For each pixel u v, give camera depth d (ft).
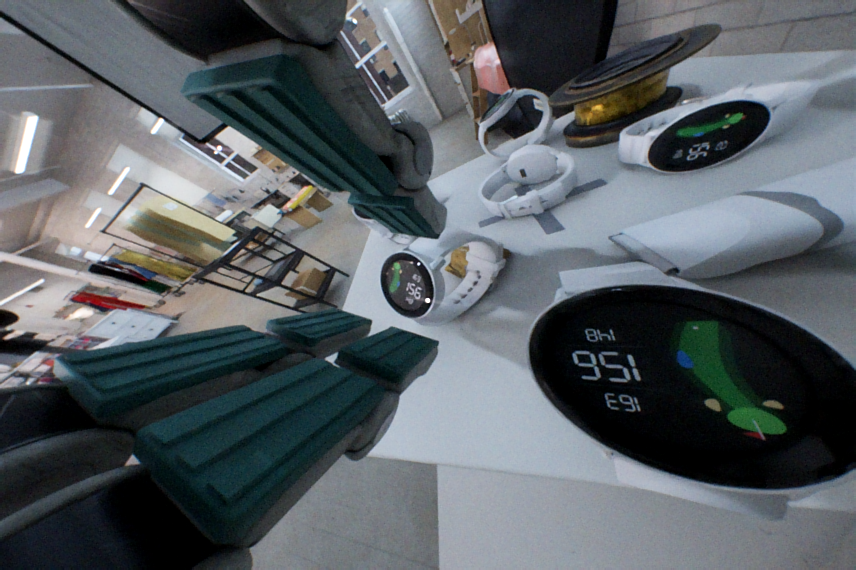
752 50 1.863
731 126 0.372
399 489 2.416
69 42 1.513
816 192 0.249
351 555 2.240
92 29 1.518
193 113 2.024
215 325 9.464
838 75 0.430
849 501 0.176
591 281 0.186
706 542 1.429
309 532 2.557
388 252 0.844
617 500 1.697
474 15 7.888
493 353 0.392
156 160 18.526
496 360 0.381
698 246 0.282
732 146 0.391
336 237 9.536
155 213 6.881
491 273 0.442
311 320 0.213
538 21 1.042
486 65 4.975
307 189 13.337
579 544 1.648
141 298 22.209
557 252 0.470
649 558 1.484
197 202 22.480
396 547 2.119
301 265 9.282
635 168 0.523
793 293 0.266
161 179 20.215
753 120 0.357
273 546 2.640
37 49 10.831
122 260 15.797
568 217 0.521
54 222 24.592
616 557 1.543
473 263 0.468
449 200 0.890
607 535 1.617
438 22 10.922
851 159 0.259
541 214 0.572
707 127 0.384
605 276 0.186
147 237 7.793
